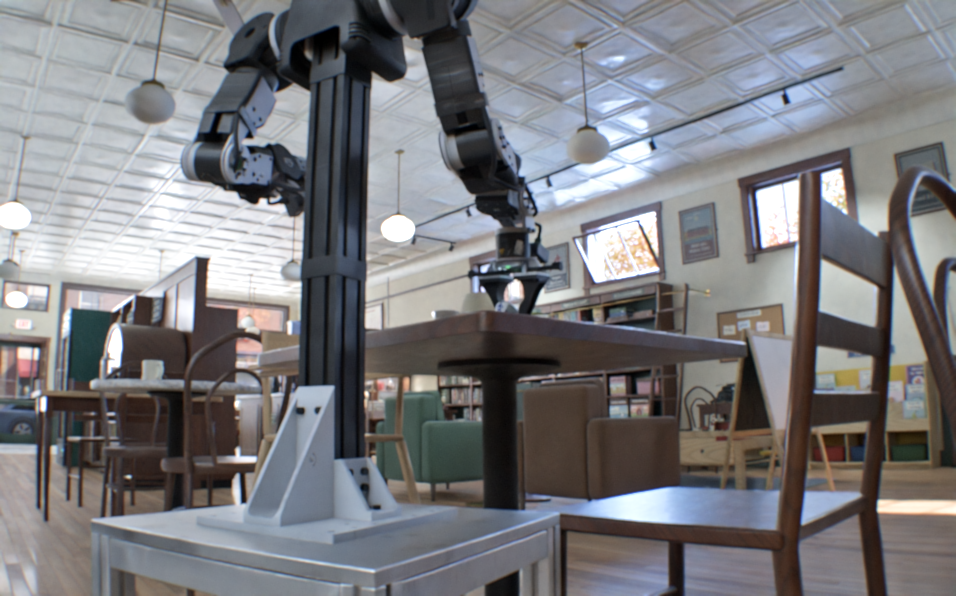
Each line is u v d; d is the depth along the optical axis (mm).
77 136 6713
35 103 5908
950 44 4978
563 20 5008
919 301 630
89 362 7707
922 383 5809
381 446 5481
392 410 5402
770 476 4480
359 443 854
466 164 929
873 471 983
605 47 5399
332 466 804
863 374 6360
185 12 4696
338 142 877
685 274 8239
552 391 4085
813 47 5245
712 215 7990
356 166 900
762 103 6324
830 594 1968
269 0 4633
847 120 6578
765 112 6505
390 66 915
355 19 859
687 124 6790
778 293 7256
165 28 4895
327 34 920
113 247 11273
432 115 6670
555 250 9998
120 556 734
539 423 4136
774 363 4145
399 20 886
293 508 740
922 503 3630
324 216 870
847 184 6695
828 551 2607
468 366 1344
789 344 4385
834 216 815
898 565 2236
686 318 7647
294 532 702
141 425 5407
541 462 4089
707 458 5172
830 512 861
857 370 6466
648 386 8195
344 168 877
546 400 4115
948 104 5870
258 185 983
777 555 740
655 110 6564
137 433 5376
